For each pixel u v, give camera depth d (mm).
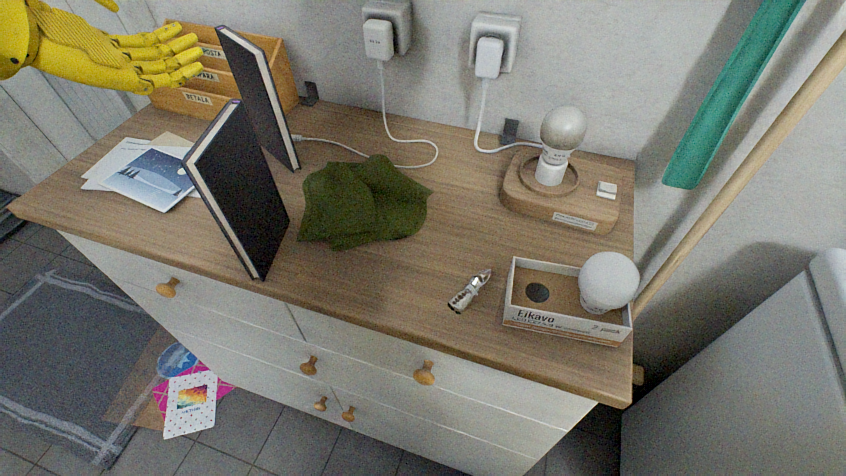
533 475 1134
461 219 597
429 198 626
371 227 560
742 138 600
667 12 516
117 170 658
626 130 649
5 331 1417
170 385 1288
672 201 719
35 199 629
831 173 596
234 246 475
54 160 1579
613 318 459
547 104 660
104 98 1197
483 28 560
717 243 755
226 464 1155
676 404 895
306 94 811
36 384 1292
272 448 1181
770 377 630
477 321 490
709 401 774
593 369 452
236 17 730
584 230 577
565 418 570
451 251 559
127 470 1147
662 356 1085
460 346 470
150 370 1323
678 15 514
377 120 759
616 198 579
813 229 671
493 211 607
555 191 588
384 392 765
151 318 1444
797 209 655
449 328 485
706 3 496
